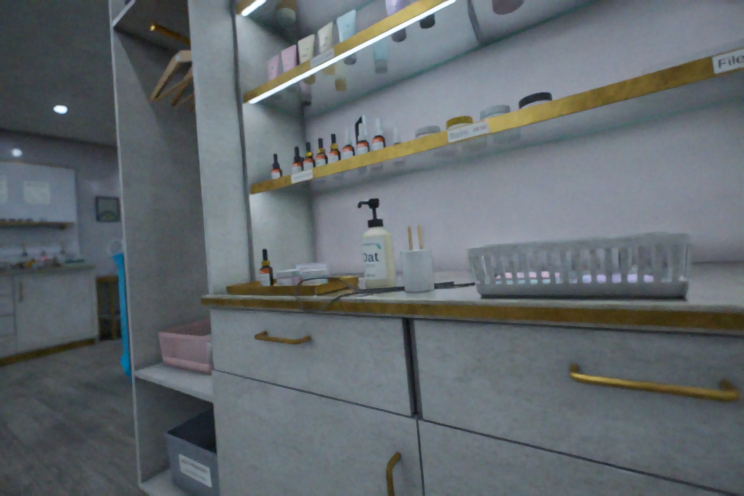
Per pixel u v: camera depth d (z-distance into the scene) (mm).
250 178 974
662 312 343
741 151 586
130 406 2002
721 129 599
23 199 3726
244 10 973
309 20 1158
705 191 613
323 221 1140
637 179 667
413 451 523
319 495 639
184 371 1094
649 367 360
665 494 354
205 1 929
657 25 645
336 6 1090
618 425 376
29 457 1539
